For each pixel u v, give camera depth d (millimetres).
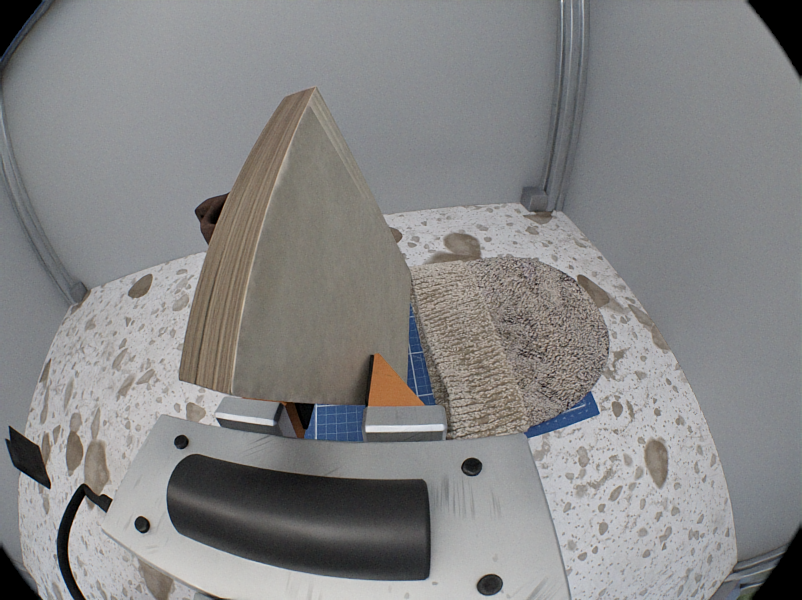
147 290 428
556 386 241
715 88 99
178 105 289
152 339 348
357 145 414
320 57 301
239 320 60
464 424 233
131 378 300
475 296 321
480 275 347
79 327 374
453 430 251
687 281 243
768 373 105
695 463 171
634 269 346
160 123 297
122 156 304
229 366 57
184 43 218
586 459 218
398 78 343
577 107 351
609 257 400
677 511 143
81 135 231
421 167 457
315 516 53
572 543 164
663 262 283
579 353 251
